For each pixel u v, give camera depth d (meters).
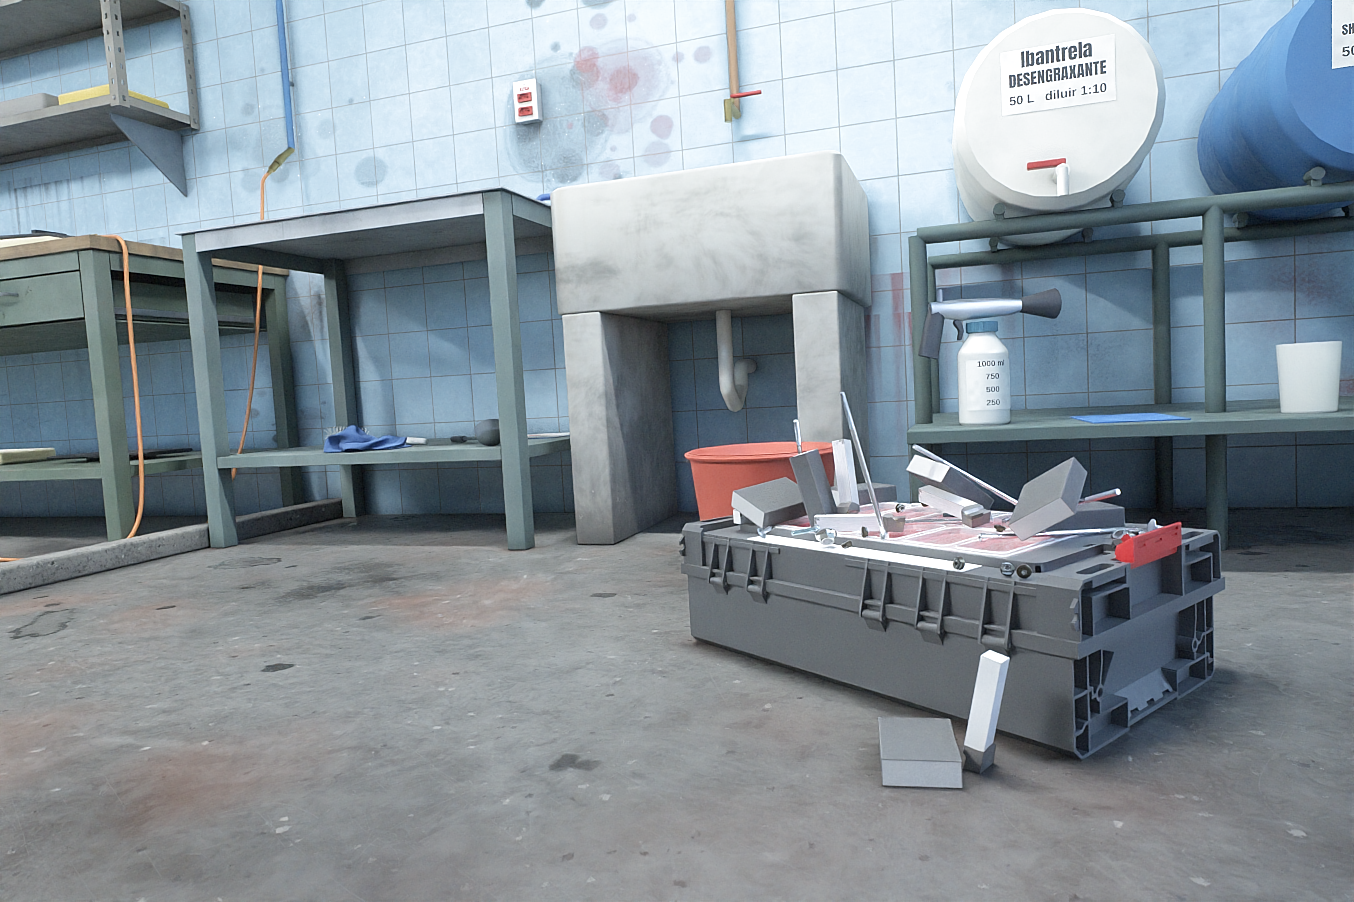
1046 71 1.636
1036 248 2.140
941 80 2.238
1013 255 2.155
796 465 1.134
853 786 0.779
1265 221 2.041
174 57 3.013
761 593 1.098
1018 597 0.835
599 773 0.834
